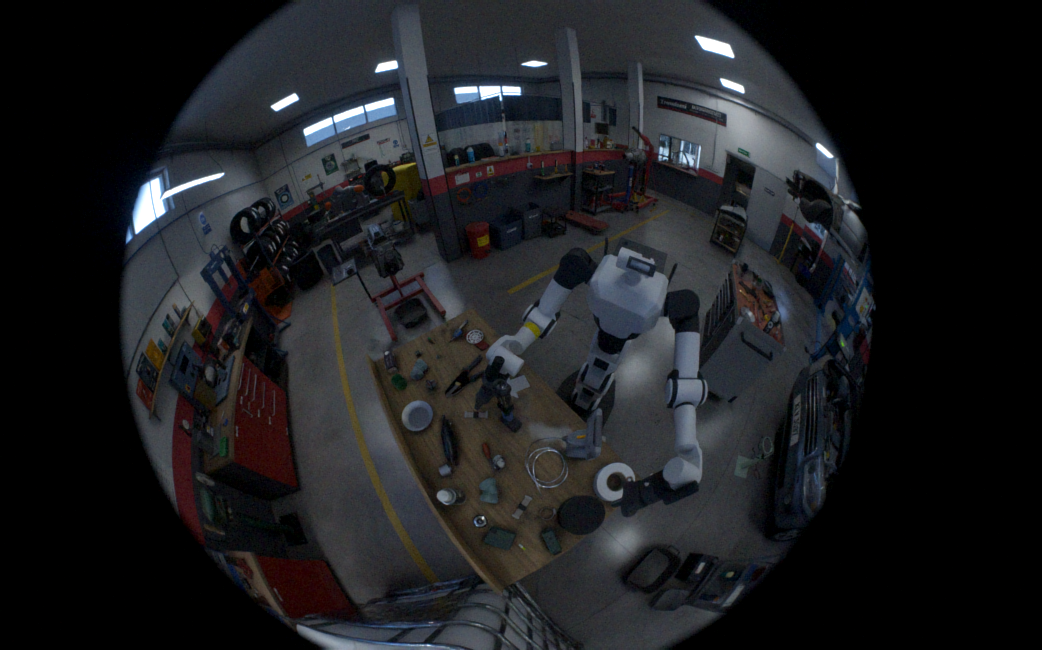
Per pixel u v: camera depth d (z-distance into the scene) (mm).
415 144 2301
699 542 661
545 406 975
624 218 4188
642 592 488
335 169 5011
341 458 1540
